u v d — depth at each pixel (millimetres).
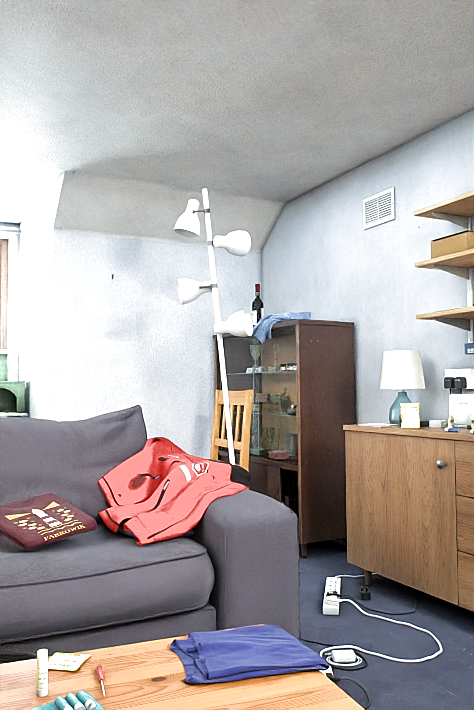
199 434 4046
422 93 2540
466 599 2198
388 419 3146
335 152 3171
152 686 1015
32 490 2031
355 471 2753
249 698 973
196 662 1086
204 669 1058
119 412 2323
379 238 3224
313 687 1007
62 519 1828
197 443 4037
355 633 2223
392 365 2800
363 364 3325
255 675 1038
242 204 3950
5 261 4836
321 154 3197
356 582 2803
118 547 1751
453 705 1716
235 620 1741
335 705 950
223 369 3094
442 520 2301
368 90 2511
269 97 2564
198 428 4045
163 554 1719
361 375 3339
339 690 996
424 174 2946
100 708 944
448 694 1778
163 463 2317
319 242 3699
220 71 2350
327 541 3552
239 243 3096
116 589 1596
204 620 1744
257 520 1793
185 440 4000
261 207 4014
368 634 2213
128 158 3230
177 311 4013
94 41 2140
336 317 3542
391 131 2916
